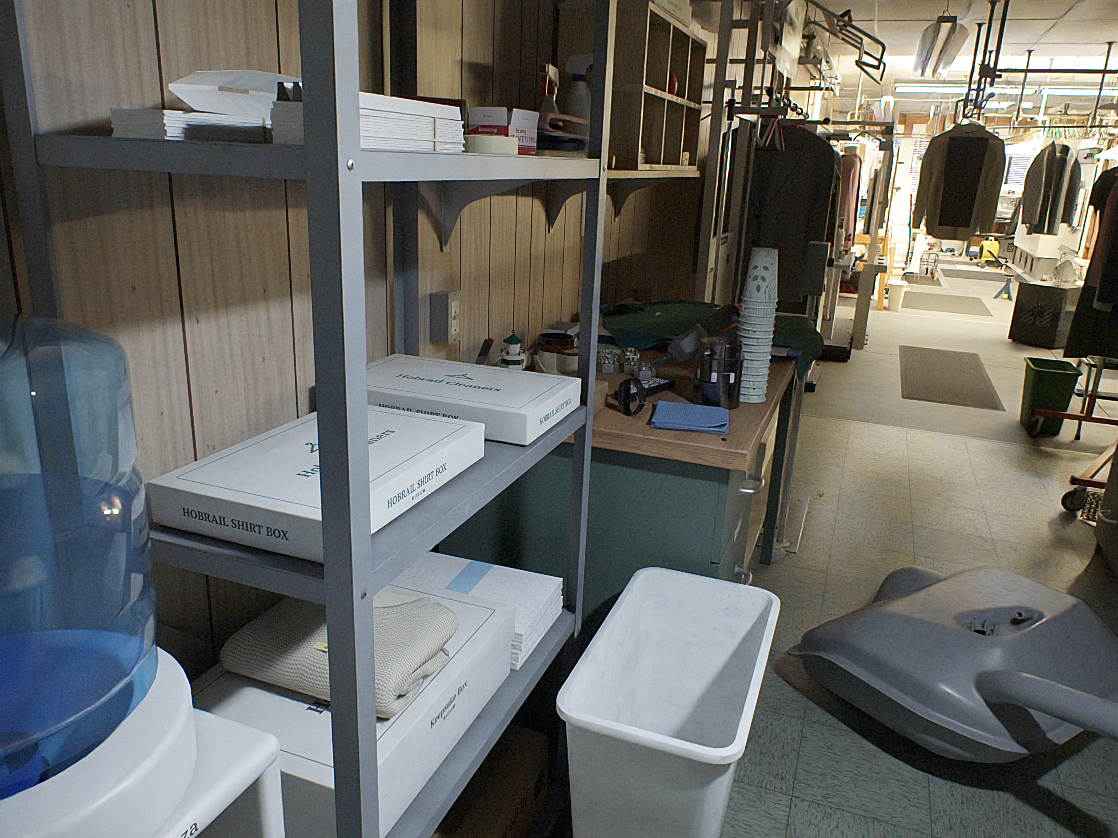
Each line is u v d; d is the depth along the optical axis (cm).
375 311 156.5
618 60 211.0
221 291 118.6
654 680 169.4
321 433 81.0
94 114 95.8
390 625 121.8
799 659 250.1
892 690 199.4
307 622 121.5
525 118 127.3
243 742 74.7
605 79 134.3
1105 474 420.5
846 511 360.5
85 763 61.6
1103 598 294.7
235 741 74.7
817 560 314.0
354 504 82.8
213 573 91.8
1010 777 204.4
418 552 97.6
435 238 173.7
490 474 116.8
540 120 157.6
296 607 125.4
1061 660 198.9
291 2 123.4
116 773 61.4
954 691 189.5
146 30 100.6
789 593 288.7
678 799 119.9
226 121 90.3
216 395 120.7
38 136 84.1
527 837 164.6
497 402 131.5
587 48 212.9
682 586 163.5
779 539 323.7
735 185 346.9
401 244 158.5
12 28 81.3
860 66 299.5
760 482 182.3
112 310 101.9
